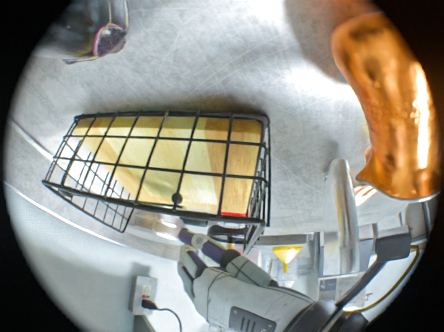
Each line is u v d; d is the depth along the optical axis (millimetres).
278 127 165
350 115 137
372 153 85
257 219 99
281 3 77
